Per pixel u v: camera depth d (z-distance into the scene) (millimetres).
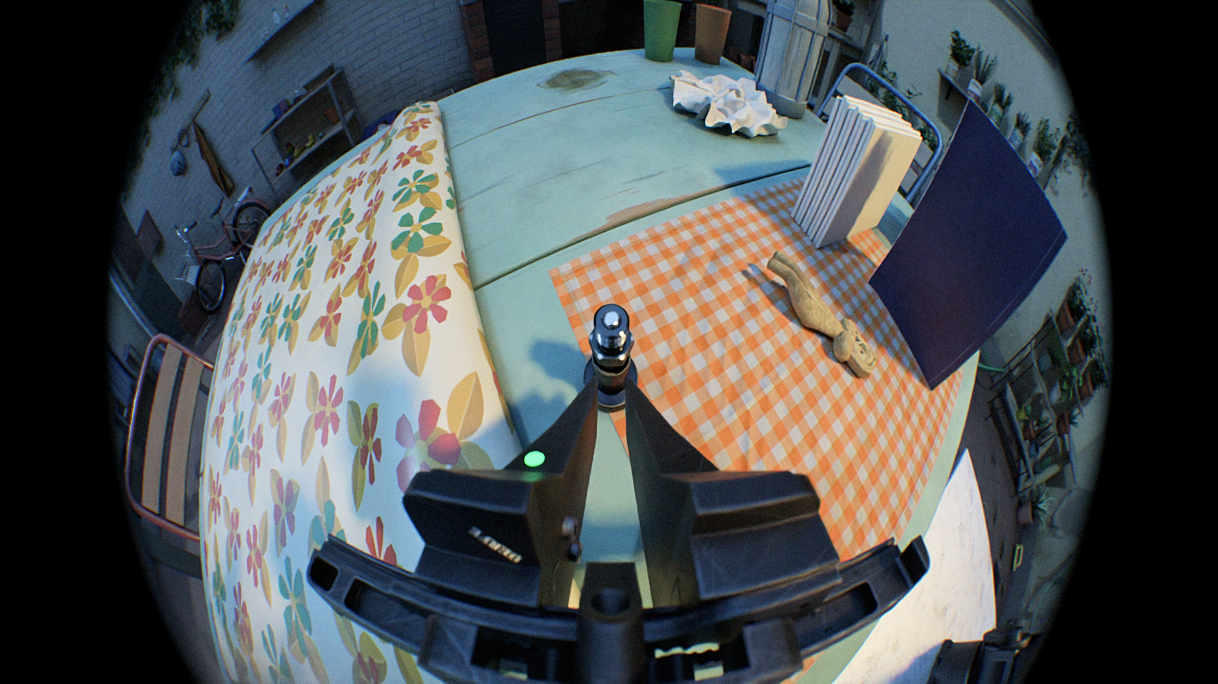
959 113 703
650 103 362
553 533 63
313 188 315
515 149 302
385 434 133
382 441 132
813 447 151
